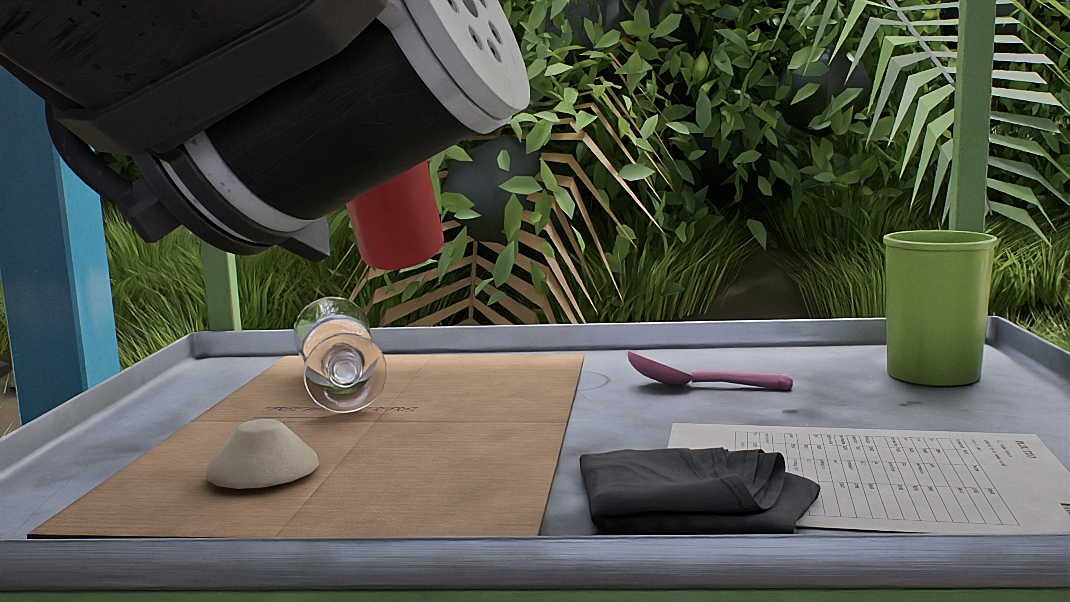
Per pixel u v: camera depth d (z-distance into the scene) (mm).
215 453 698
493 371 894
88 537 567
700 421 746
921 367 814
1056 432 695
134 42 185
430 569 497
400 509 588
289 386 867
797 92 4311
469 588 500
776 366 894
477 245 4519
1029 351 877
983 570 480
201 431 749
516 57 252
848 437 696
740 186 4947
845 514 566
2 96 989
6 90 988
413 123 223
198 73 192
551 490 620
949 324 799
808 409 766
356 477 643
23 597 519
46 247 1017
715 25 4932
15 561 510
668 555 488
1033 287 4462
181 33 185
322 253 264
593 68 4596
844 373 864
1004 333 930
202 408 823
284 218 243
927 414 744
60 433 748
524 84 247
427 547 495
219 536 558
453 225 4509
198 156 228
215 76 194
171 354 945
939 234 862
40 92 198
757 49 4514
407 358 953
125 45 185
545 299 4189
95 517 592
